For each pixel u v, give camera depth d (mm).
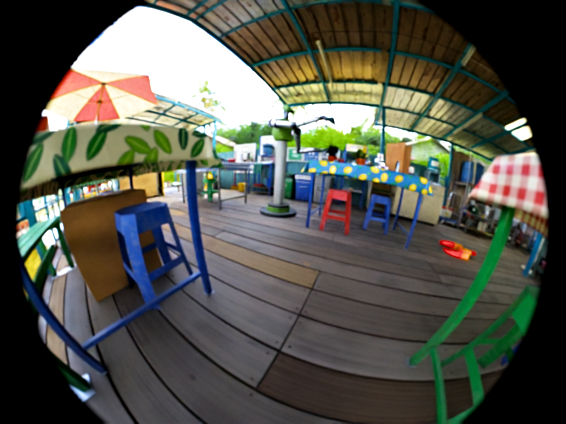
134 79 849
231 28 942
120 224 423
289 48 1439
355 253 1197
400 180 1123
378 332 500
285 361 414
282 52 1556
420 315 535
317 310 650
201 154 459
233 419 201
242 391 295
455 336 340
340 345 469
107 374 153
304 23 889
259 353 438
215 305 630
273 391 306
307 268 983
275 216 2010
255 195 3717
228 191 4301
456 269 867
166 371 285
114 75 557
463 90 776
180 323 493
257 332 525
